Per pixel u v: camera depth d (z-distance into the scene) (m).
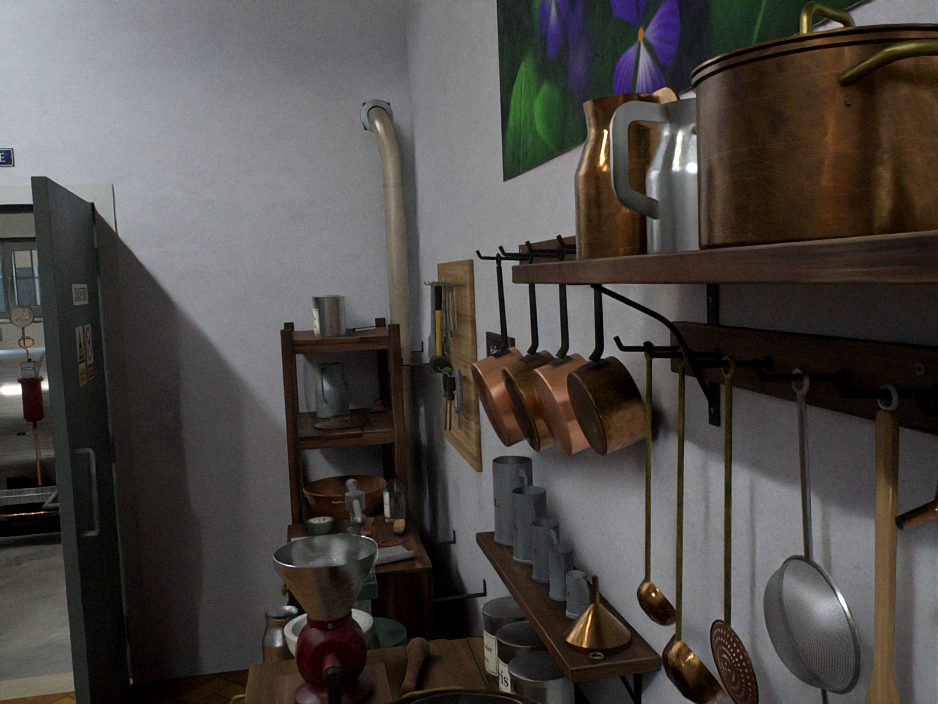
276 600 3.852
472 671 1.834
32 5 3.462
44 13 3.474
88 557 2.949
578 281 0.857
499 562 1.779
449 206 2.952
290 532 3.050
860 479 0.814
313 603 1.463
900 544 0.764
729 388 0.913
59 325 2.712
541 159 1.795
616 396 1.224
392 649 1.959
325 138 3.734
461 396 2.675
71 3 3.491
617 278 0.750
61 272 2.804
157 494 3.712
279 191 3.713
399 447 3.239
